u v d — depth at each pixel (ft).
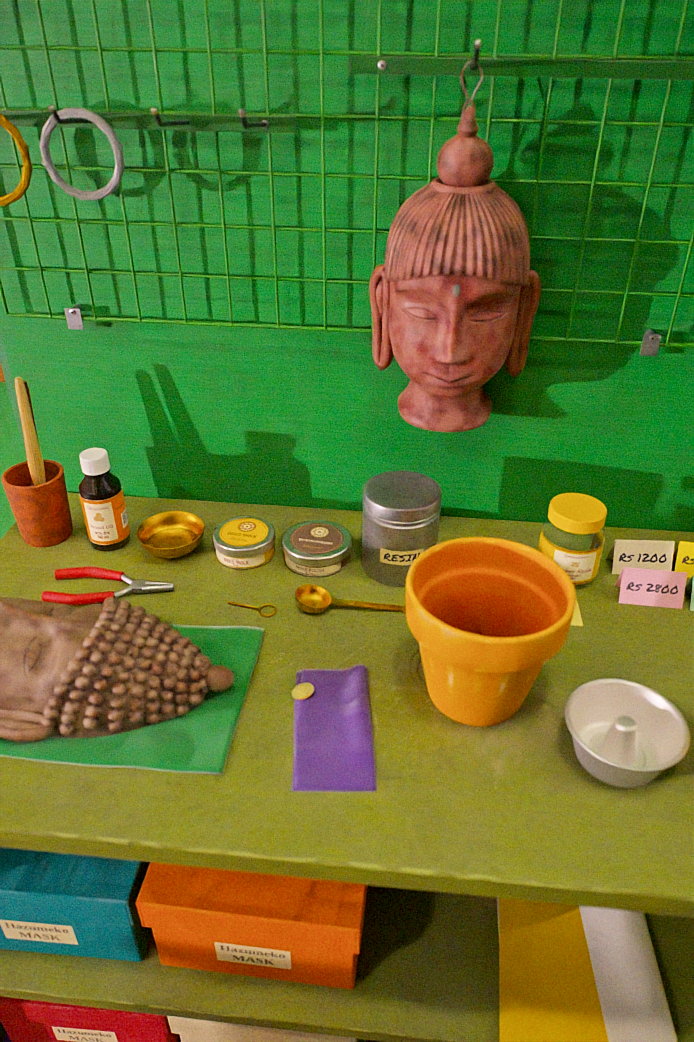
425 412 2.781
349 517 3.209
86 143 2.564
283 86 2.412
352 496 3.230
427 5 2.258
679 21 2.218
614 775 2.070
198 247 2.718
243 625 2.651
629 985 2.506
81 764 2.159
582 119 2.379
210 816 2.032
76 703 2.167
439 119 2.381
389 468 3.137
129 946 2.562
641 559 2.890
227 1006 2.506
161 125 2.199
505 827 2.013
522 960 2.598
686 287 2.625
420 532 2.710
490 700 2.177
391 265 2.452
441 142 2.454
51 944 2.599
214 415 3.083
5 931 2.574
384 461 3.121
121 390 3.063
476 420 2.783
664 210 2.498
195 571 2.897
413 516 2.659
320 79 2.391
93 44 2.401
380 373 2.911
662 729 2.201
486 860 1.935
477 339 2.490
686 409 2.867
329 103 2.425
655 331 2.718
